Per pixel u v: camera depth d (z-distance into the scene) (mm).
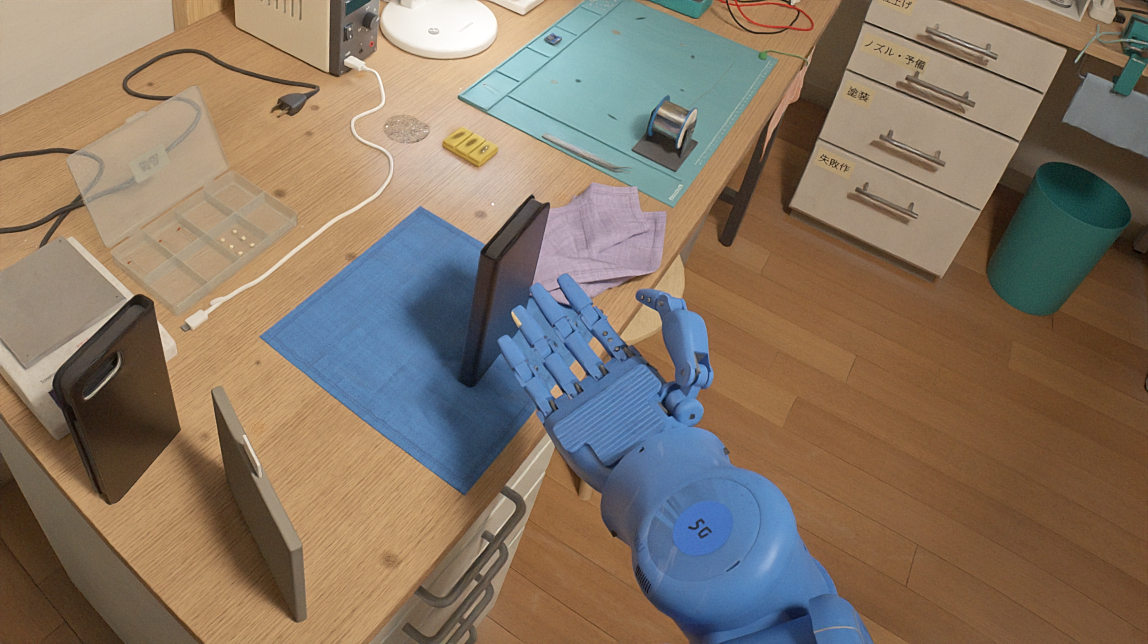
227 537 543
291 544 429
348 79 1061
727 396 1463
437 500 581
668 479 359
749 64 1137
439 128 985
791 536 301
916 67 1546
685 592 299
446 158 938
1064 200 1664
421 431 633
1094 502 1221
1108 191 1571
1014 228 1638
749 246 1819
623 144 970
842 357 1536
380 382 673
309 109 1002
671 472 362
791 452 1349
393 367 687
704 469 353
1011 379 1462
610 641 1063
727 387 1481
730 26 1233
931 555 1154
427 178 906
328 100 1020
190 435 616
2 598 1051
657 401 451
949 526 1197
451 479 597
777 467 1324
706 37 1195
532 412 653
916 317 1622
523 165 934
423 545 549
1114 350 1512
